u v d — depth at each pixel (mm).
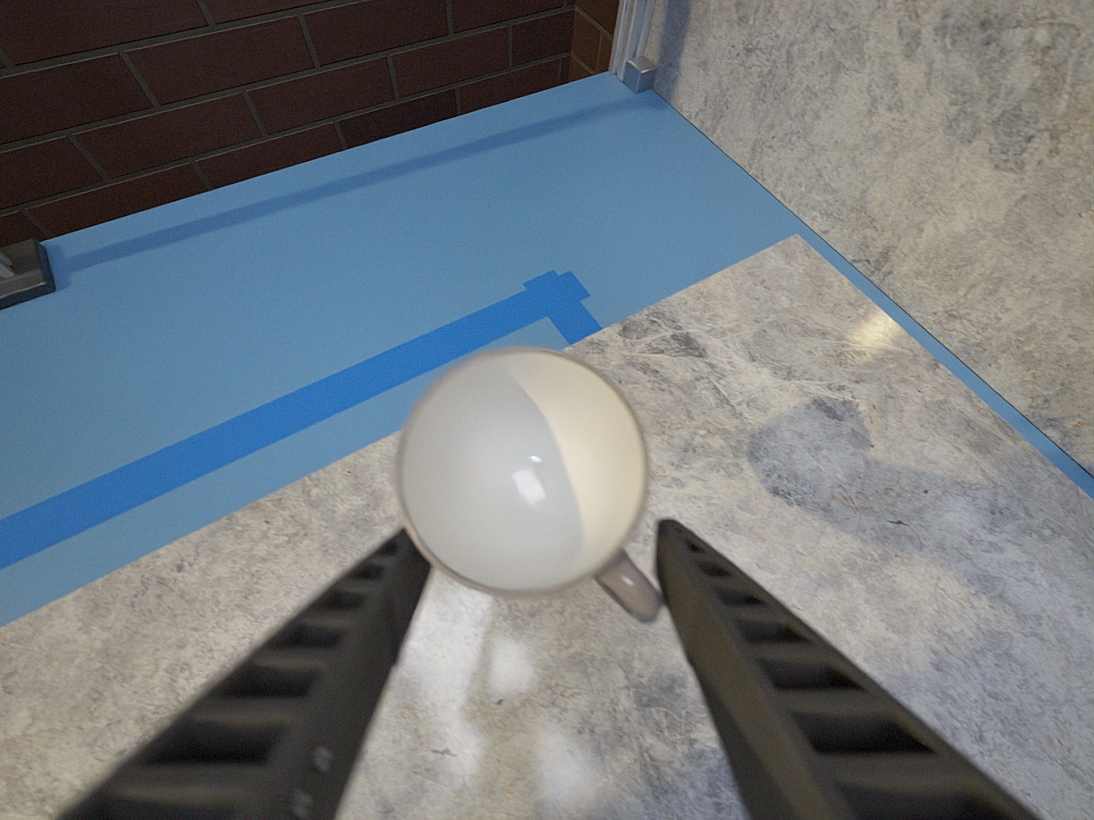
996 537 377
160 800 60
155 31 605
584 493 160
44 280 411
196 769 62
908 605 349
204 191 777
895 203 442
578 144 561
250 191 490
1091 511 393
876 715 72
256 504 349
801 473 390
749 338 449
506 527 160
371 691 93
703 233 509
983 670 332
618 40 596
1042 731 318
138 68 622
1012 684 330
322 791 72
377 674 96
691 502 372
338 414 386
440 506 143
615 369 423
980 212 392
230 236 462
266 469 362
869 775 61
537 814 280
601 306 455
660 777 292
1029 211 366
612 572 118
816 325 461
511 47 867
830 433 409
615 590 119
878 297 485
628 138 572
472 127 561
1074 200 343
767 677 84
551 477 167
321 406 388
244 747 72
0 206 654
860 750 74
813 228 521
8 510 336
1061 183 345
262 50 677
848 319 468
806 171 499
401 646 109
